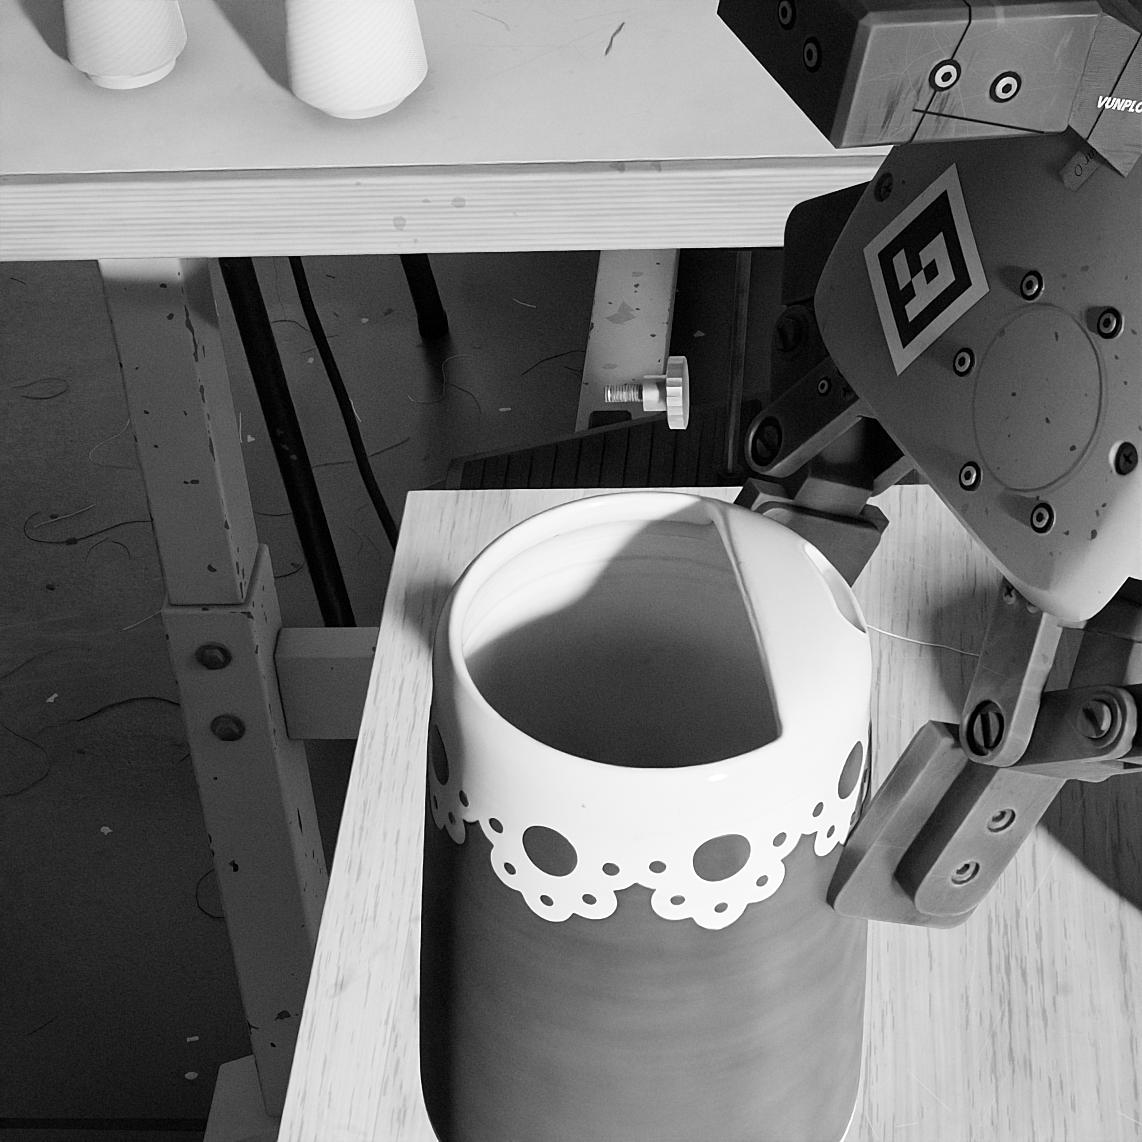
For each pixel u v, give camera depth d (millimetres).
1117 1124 927
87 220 1456
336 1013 982
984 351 558
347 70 1445
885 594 1113
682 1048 583
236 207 1446
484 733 554
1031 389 547
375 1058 967
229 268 2153
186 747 2283
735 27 516
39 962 2133
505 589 595
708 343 2608
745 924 567
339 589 2302
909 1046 956
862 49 485
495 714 553
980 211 563
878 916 584
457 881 581
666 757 644
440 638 570
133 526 2480
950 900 578
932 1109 937
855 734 565
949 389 564
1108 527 533
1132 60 519
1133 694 544
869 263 587
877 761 1050
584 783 546
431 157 1441
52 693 2338
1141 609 563
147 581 2428
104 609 2407
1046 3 495
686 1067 586
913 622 1101
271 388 2205
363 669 1748
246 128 1472
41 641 2384
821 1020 599
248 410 2584
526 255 2723
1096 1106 933
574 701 629
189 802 2240
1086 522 536
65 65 1527
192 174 1445
